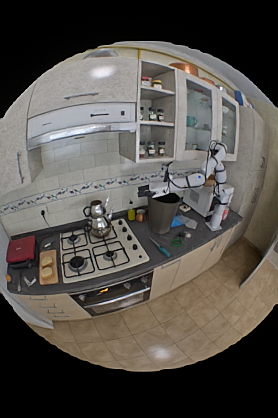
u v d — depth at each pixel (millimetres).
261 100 907
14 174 481
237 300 1190
